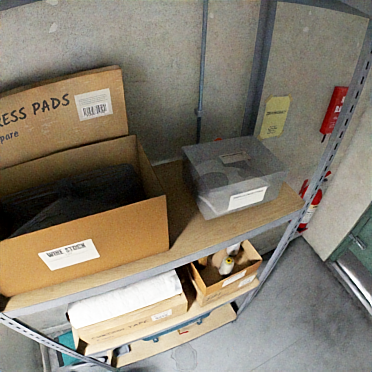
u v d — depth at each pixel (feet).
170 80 2.263
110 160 2.089
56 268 1.511
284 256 6.858
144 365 4.582
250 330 5.255
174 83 2.305
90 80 1.603
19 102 1.435
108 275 1.739
